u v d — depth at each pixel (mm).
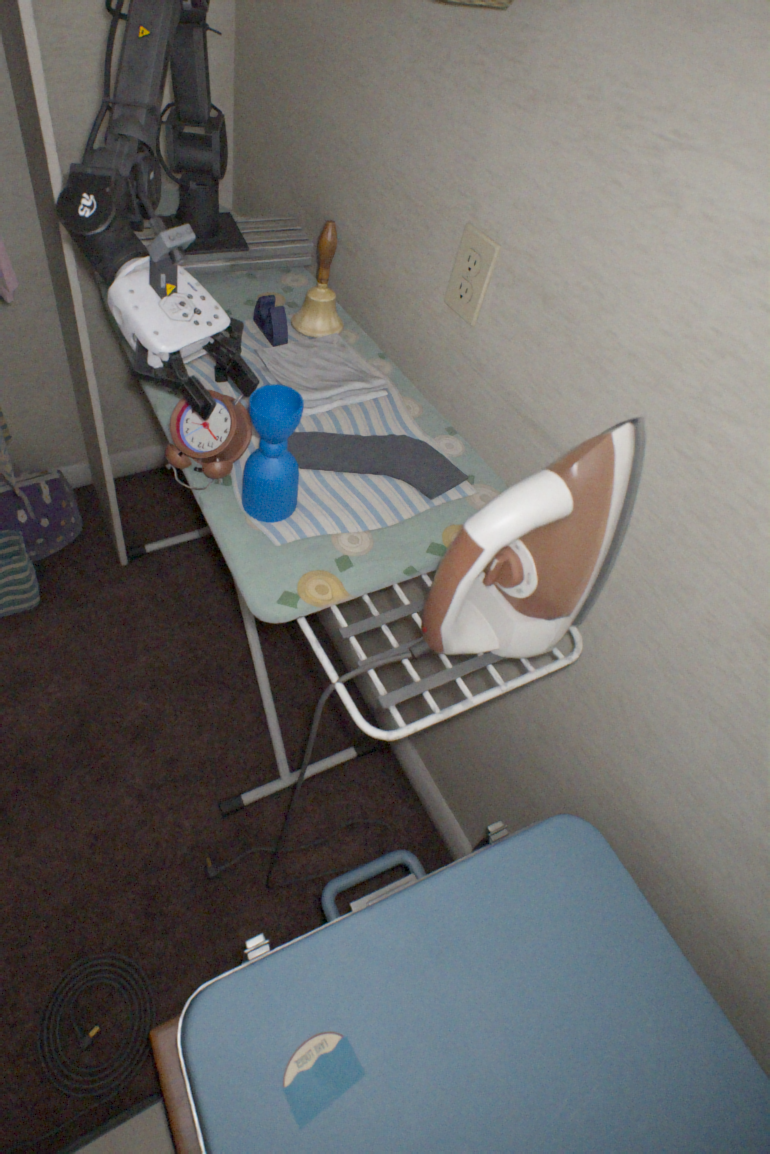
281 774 1381
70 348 1473
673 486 652
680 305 597
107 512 1728
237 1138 589
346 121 1015
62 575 1736
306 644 1643
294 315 1009
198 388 668
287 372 900
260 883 1273
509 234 766
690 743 716
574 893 743
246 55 1273
